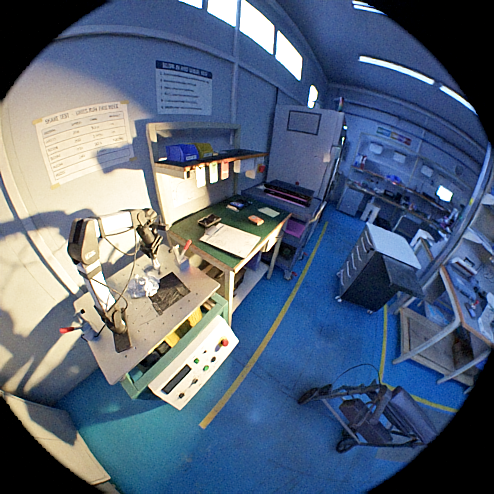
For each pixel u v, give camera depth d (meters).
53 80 0.202
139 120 0.606
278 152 1.619
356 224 3.002
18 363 0.327
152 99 0.592
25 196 0.331
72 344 0.690
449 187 1.768
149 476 0.376
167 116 0.708
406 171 2.411
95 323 0.540
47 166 0.370
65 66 0.201
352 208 3.160
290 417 0.787
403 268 0.919
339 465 0.425
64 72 0.216
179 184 0.954
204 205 1.233
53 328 0.565
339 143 1.325
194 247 0.892
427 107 1.291
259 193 1.541
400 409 0.249
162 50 0.451
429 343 0.652
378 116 2.228
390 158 2.536
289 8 0.592
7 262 0.311
